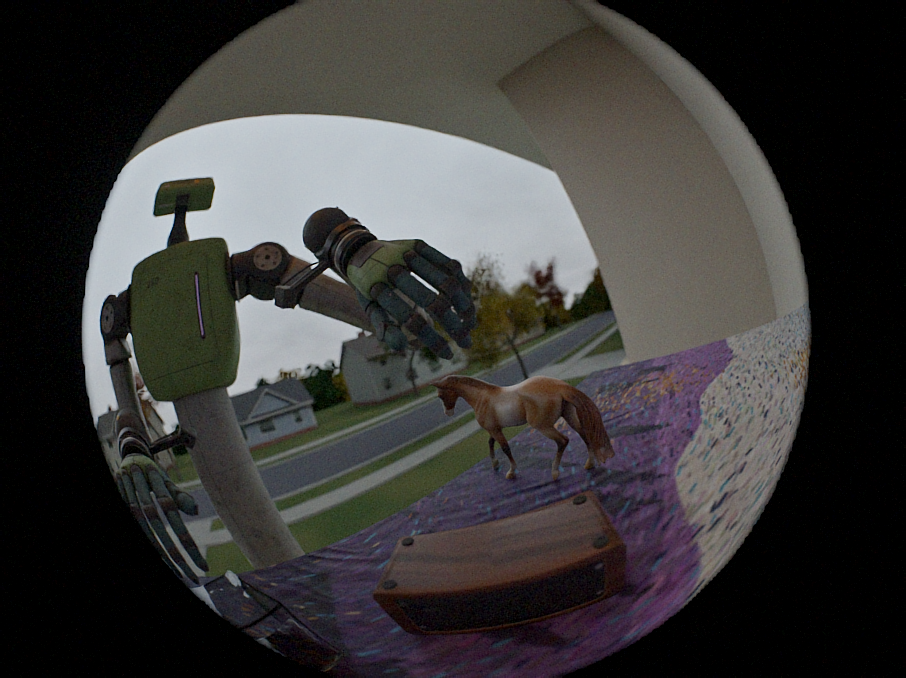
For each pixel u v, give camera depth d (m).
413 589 0.120
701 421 0.246
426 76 1.490
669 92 0.803
